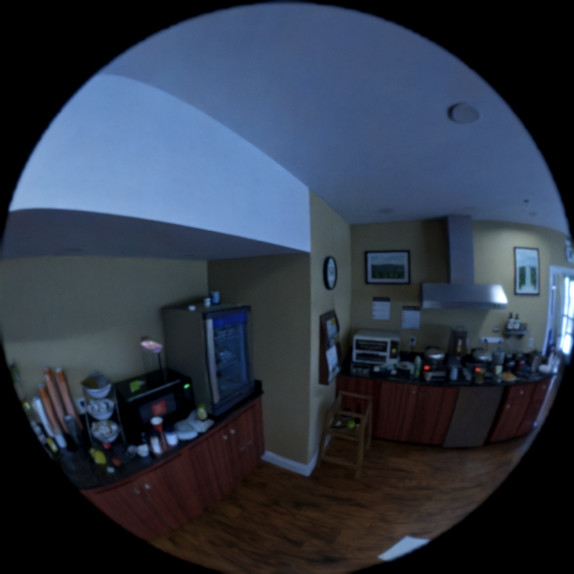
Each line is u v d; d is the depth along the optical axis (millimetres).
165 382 1420
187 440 1180
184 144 664
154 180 587
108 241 829
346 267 2619
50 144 238
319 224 1822
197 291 2098
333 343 2035
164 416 1307
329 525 1125
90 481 529
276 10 216
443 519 755
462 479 1188
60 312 1001
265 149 1059
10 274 587
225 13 195
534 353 1532
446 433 1781
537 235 1558
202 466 1254
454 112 561
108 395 1266
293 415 1808
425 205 1828
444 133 740
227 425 1516
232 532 1032
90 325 1204
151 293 1661
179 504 997
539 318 1603
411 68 409
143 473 868
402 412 1995
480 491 826
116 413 1278
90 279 1208
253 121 812
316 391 1845
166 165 616
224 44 367
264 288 1871
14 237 345
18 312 670
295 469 1819
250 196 1019
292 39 369
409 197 1677
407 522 944
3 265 485
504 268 1891
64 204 354
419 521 895
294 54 440
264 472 1811
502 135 534
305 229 1575
